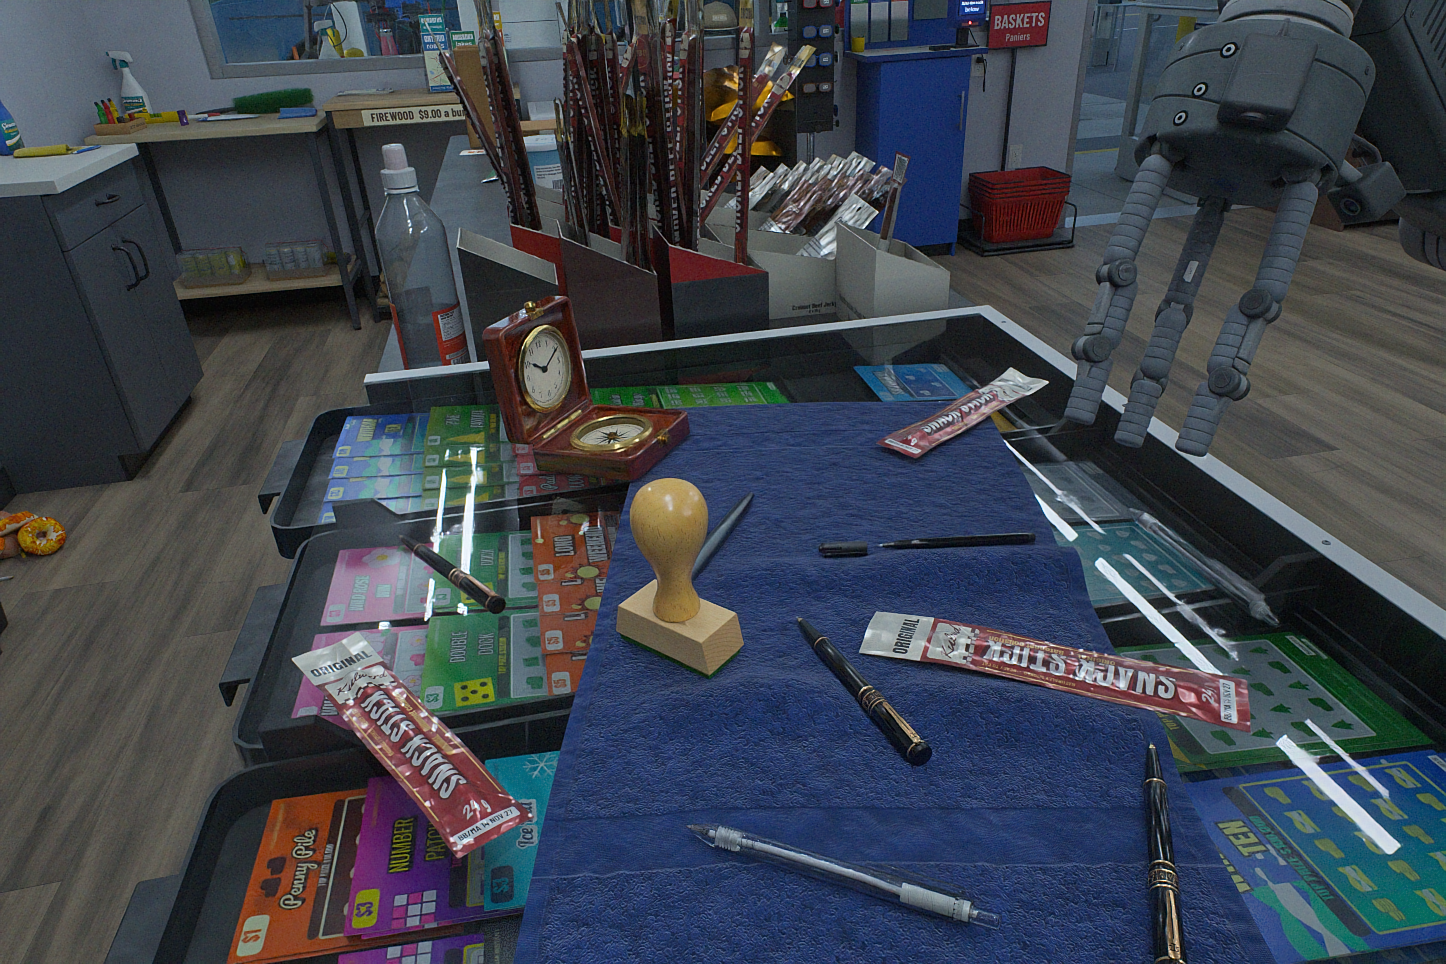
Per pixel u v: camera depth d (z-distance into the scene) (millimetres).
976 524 670
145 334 3100
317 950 455
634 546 664
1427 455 2797
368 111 3909
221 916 484
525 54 4344
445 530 780
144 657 2220
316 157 3879
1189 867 416
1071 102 4933
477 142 2576
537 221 1202
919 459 760
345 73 4216
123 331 2947
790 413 848
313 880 488
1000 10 4612
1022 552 609
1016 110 4894
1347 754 546
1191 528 761
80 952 1551
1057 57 4811
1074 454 873
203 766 1902
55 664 2214
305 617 707
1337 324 3755
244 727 577
